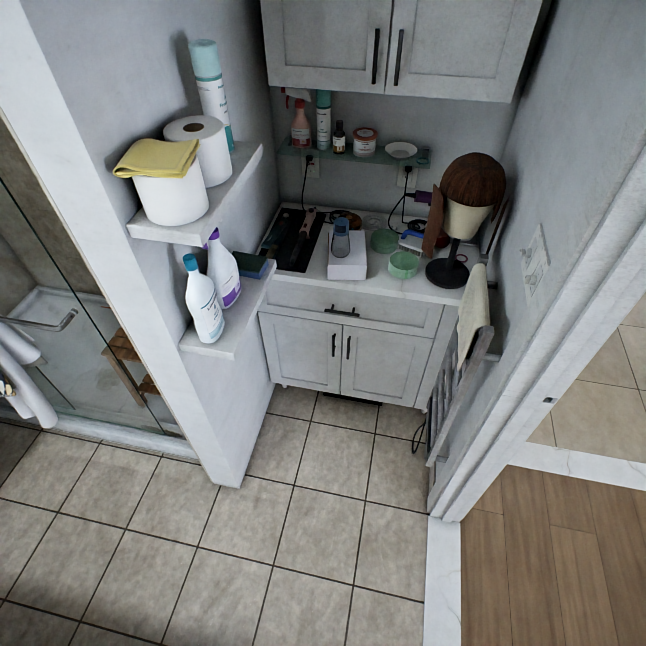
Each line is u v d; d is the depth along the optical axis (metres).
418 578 1.560
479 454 1.236
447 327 1.468
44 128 0.642
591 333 0.779
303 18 1.095
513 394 0.986
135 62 0.735
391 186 1.577
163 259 0.921
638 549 1.621
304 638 1.443
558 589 1.534
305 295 1.511
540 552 1.616
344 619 1.478
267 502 1.748
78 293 2.490
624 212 0.608
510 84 1.101
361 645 1.429
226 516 1.712
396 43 1.087
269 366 1.903
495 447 1.163
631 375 2.162
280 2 1.074
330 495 1.765
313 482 1.803
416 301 1.406
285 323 1.645
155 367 1.136
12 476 1.829
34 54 0.558
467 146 1.409
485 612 1.489
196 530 1.677
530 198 1.012
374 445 1.914
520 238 1.043
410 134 1.420
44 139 0.657
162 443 1.832
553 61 0.999
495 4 0.992
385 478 1.812
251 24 1.184
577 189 0.743
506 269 1.127
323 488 1.785
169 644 1.434
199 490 1.783
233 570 1.582
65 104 0.604
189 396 1.223
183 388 1.193
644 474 1.814
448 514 1.617
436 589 1.534
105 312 2.432
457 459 1.315
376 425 1.983
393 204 1.632
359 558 1.606
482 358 1.028
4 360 1.350
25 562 1.604
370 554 1.615
